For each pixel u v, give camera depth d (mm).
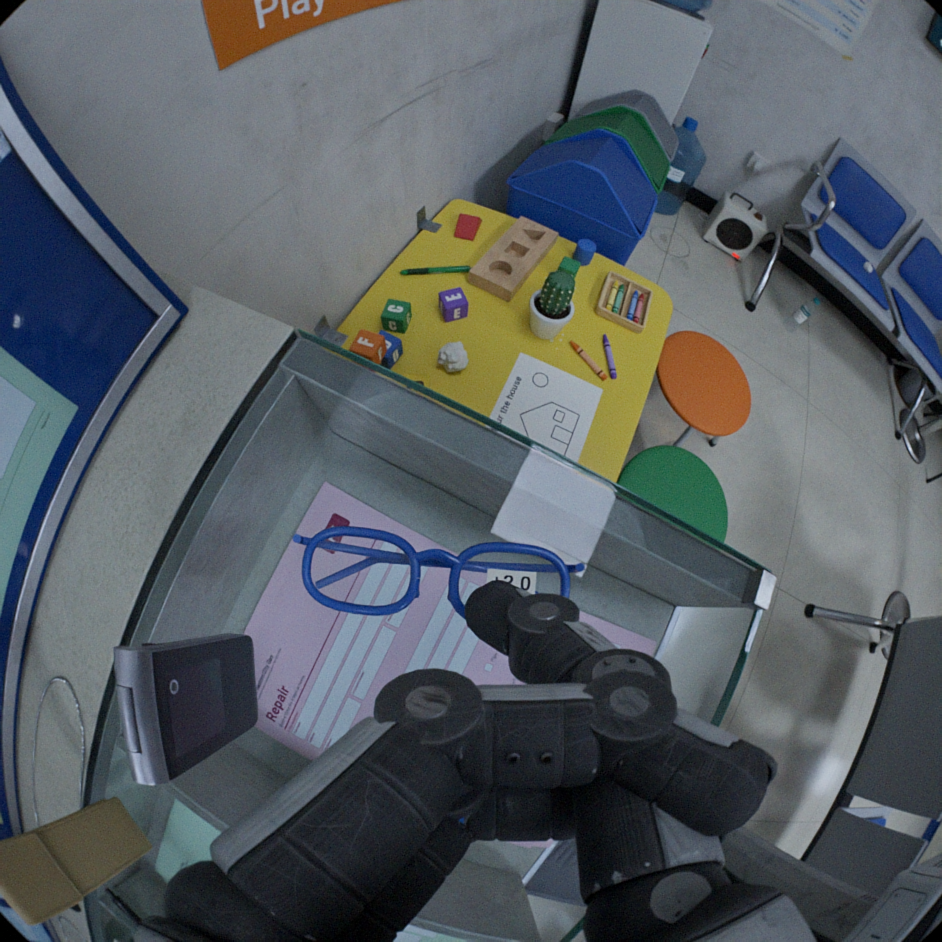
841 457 1243
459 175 747
